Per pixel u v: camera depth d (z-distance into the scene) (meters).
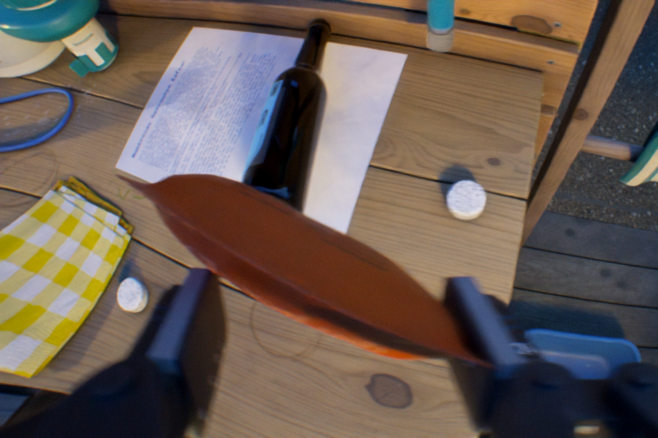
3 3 0.340
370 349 0.093
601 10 1.758
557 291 1.179
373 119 0.407
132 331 0.291
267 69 0.436
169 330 0.064
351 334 0.084
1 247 0.312
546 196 0.782
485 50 0.440
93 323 0.291
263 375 0.288
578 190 1.342
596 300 1.167
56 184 0.355
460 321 0.093
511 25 0.402
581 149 0.638
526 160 0.390
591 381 0.073
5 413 0.687
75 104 0.415
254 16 0.465
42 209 0.333
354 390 0.288
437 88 0.427
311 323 0.086
